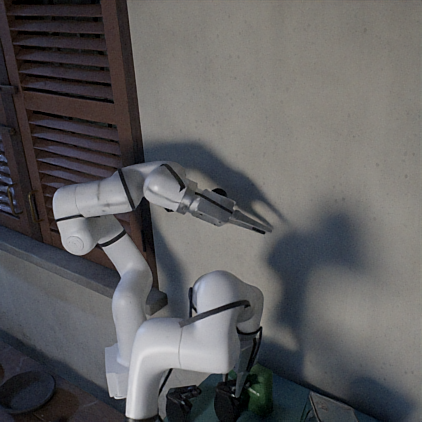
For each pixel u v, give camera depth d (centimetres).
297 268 127.0
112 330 187.8
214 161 130.3
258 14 108.7
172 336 85.4
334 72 103.5
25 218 196.3
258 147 120.9
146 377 86.5
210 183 133.8
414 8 90.7
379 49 96.7
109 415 185.6
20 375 199.7
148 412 87.3
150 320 89.0
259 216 128.2
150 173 116.1
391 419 126.7
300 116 111.5
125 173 119.9
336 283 121.8
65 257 184.6
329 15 99.9
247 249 134.5
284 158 117.8
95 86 149.9
